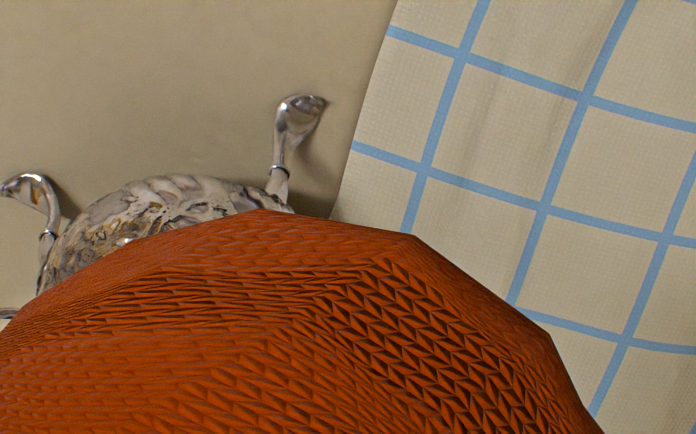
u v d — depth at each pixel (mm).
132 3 364
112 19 366
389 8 365
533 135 382
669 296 407
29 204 393
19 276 408
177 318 113
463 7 362
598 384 421
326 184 392
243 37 369
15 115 381
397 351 116
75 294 120
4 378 115
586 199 393
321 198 395
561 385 121
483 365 117
